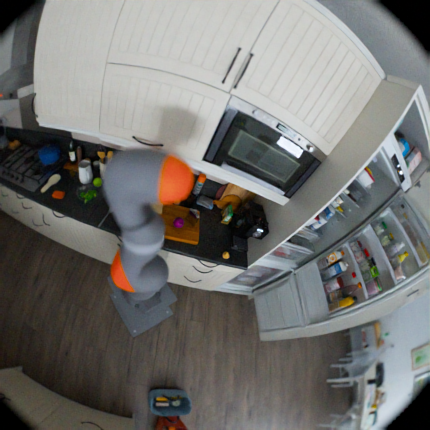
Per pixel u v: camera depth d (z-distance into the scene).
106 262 1.396
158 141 0.713
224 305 1.764
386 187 0.620
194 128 0.659
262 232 1.016
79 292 1.206
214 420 0.765
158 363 1.094
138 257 0.440
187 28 0.321
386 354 0.948
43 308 0.890
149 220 0.400
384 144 0.365
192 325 1.483
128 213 0.355
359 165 0.469
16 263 0.931
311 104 0.497
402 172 0.411
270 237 1.006
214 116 0.611
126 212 0.351
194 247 1.077
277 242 0.921
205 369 1.189
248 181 0.856
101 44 0.321
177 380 1.028
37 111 0.480
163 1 0.212
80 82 0.438
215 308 1.702
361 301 0.616
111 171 0.288
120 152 0.298
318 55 0.322
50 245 1.303
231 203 1.369
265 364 1.368
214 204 1.437
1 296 0.614
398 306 0.374
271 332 1.297
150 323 1.332
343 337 1.908
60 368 0.617
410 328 0.770
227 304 1.785
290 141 0.659
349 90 0.385
